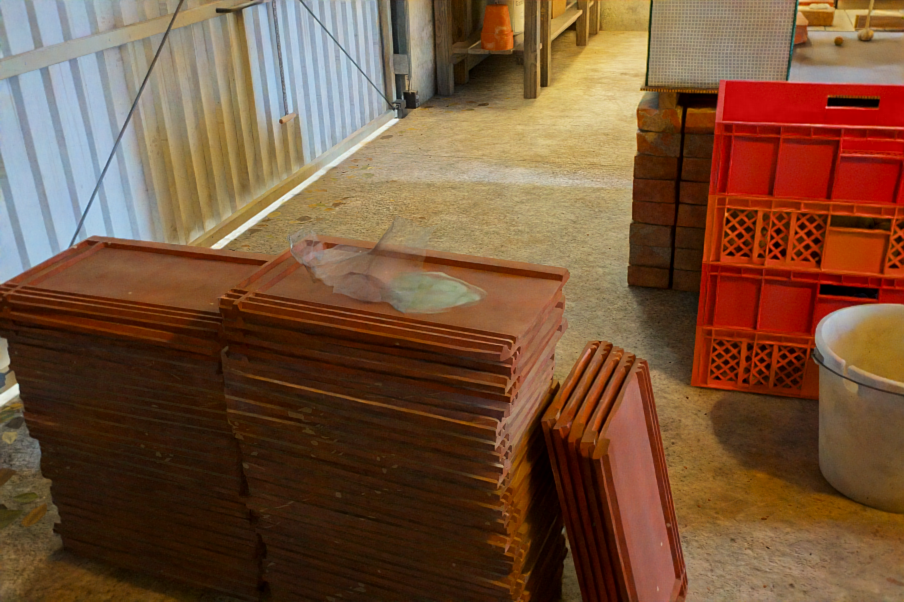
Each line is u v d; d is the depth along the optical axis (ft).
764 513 5.438
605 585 4.140
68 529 5.262
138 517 4.975
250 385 4.111
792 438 6.127
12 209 6.991
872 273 6.021
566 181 11.248
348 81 12.778
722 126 5.873
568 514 4.146
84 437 4.852
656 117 7.665
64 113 7.481
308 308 3.873
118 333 4.363
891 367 5.907
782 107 6.908
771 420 6.331
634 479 4.194
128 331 4.353
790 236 6.058
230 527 4.751
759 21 7.124
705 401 6.582
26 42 7.015
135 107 7.978
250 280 4.187
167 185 8.954
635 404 4.293
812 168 5.856
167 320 4.290
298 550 4.498
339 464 4.087
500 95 15.591
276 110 10.905
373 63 13.616
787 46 7.145
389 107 14.160
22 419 6.679
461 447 3.739
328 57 11.986
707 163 7.703
